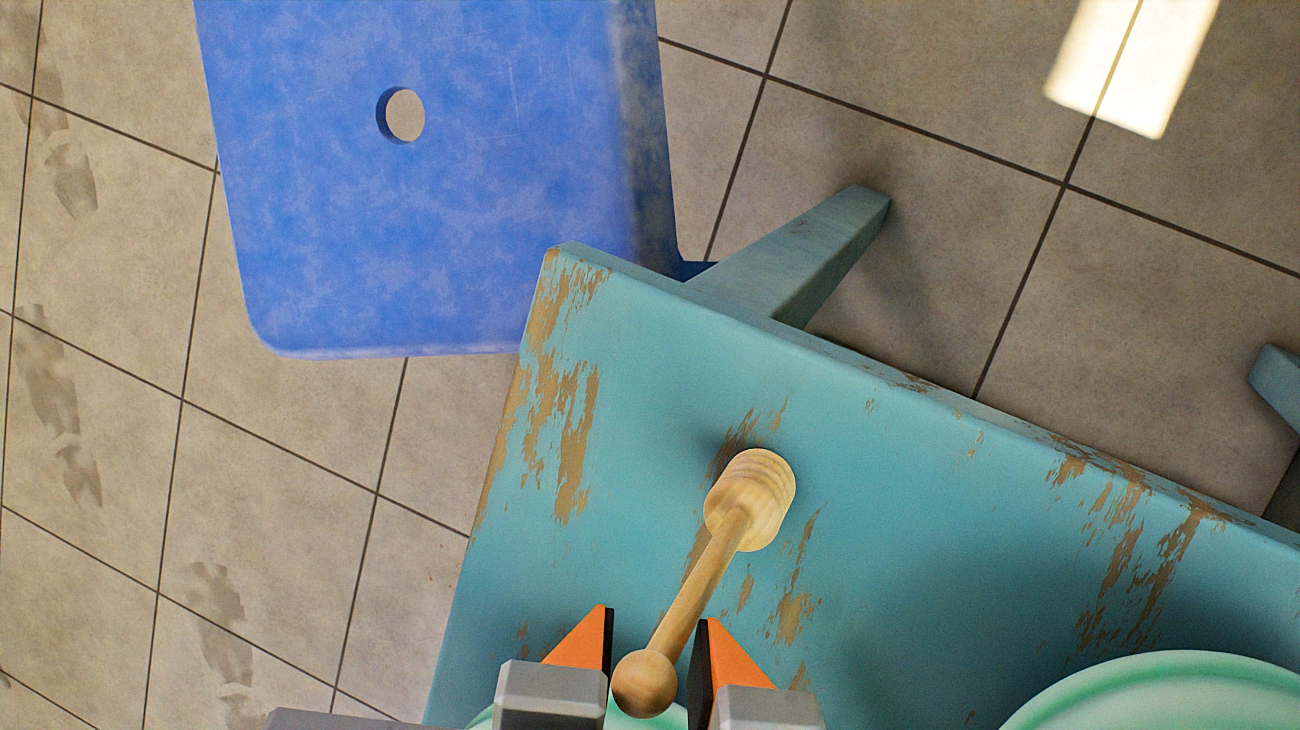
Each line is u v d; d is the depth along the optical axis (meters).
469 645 0.321
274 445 1.227
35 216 1.247
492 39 0.581
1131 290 0.905
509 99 0.588
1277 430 0.898
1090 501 0.254
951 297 0.953
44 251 1.257
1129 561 0.255
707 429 0.278
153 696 1.409
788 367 0.267
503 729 0.165
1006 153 0.906
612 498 0.292
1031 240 0.919
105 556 1.364
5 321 1.308
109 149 1.186
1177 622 0.255
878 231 0.937
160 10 1.117
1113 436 0.943
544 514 0.300
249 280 0.671
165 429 1.272
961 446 0.260
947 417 0.259
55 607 1.423
